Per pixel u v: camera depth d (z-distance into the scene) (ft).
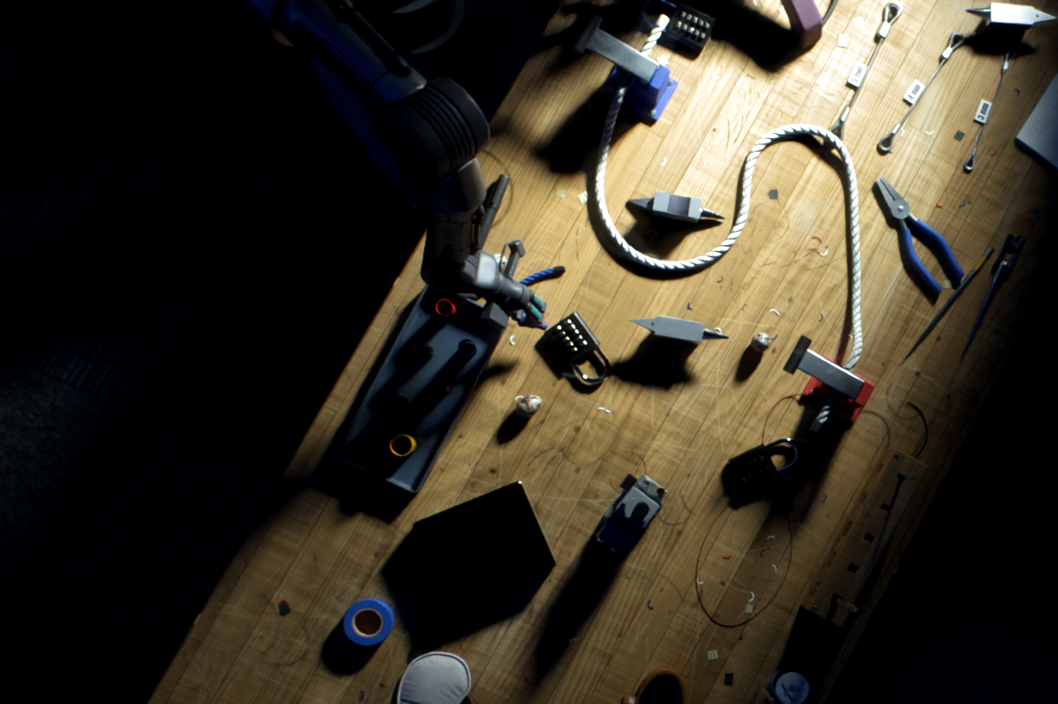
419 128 4.321
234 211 8.159
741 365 5.900
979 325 6.105
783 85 5.946
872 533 5.766
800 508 5.950
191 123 8.112
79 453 7.974
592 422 5.767
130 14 8.046
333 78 7.476
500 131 5.695
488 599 5.673
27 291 7.922
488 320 5.287
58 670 7.944
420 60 6.617
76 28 7.985
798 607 5.946
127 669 8.021
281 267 8.212
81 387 7.978
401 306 5.608
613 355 5.787
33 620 7.918
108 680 7.999
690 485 5.851
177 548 8.081
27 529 7.914
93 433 7.990
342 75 4.451
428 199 4.602
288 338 8.217
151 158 8.065
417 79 4.412
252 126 8.182
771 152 5.933
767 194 5.928
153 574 8.053
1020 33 6.171
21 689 7.902
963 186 6.114
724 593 5.879
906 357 6.054
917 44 6.073
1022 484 9.181
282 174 8.216
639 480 5.596
